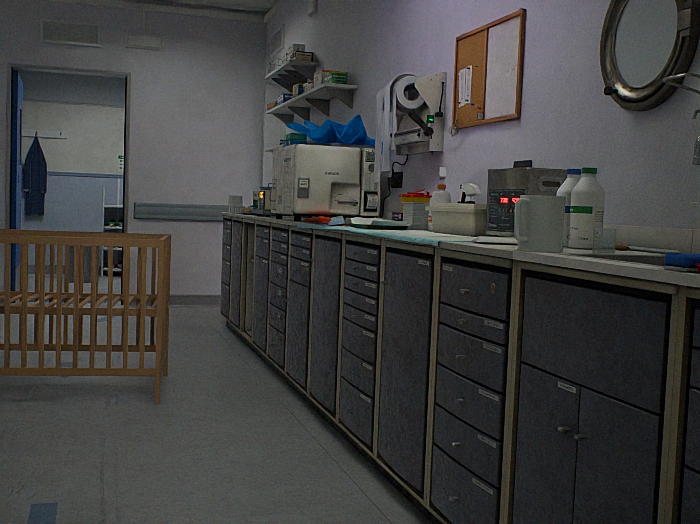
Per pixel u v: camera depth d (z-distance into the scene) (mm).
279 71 6357
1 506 2675
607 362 1697
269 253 4980
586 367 1767
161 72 7613
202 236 7832
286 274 4509
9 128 7275
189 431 3623
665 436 1522
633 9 2468
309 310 4040
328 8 5786
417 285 2672
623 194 2526
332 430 3729
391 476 3042
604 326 1709
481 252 2227
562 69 2868
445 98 3819
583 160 2735
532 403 1982
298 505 2787
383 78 4653
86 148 10510
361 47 5050
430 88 3794
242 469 3138
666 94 2317
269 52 7733
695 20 2208
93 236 4608
